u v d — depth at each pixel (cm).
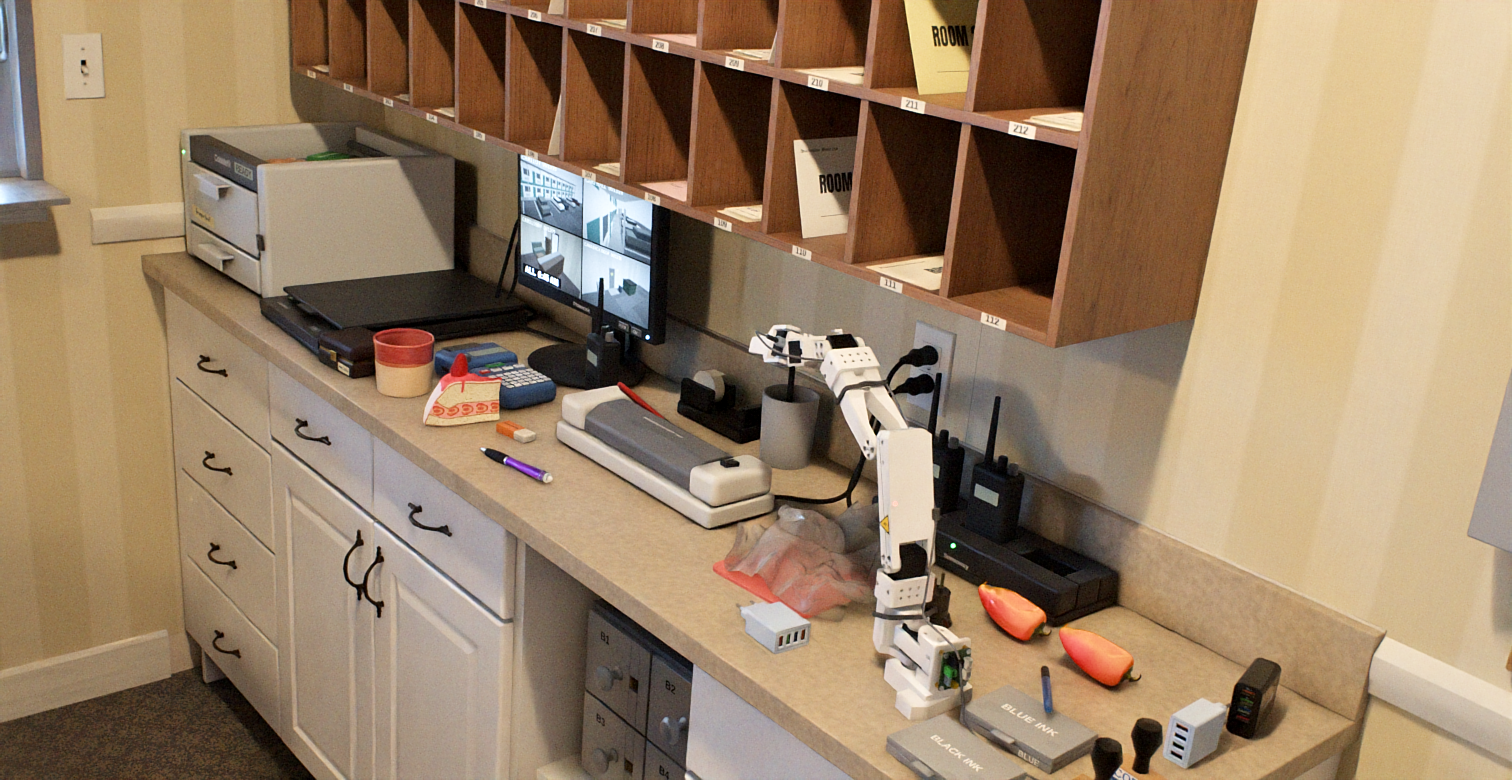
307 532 242.3
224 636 283.8
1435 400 139.9
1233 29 145.9
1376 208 141.3
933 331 188.4
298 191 247.7
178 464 289.1
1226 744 144.2
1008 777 132.6
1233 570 158.5
